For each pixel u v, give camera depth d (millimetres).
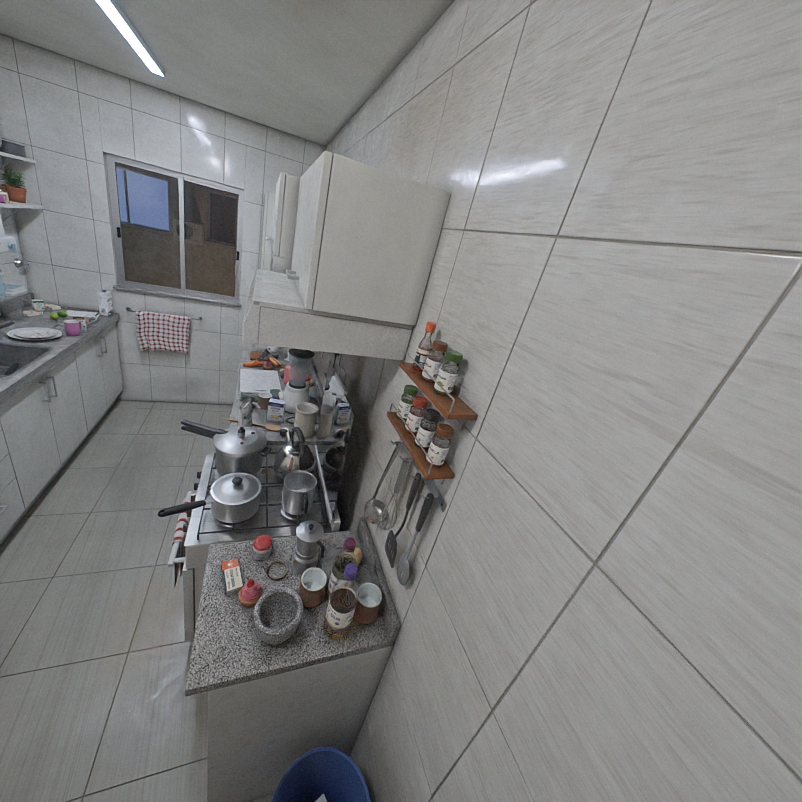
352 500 1488
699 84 375
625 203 443
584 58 517
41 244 2555
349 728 1185
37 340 2150
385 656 1021
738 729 314
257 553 1110
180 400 3423
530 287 590
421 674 848
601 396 457
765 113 323
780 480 299
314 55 1386
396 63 1293
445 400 733
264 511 1385
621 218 447
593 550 454
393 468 1093
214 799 1105
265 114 2356
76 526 1995
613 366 445
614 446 437
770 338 311
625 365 430
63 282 2700
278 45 1378
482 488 675
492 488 648
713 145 360
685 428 367
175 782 1211
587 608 457
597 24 500
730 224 342
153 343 3042
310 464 1564
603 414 453
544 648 516
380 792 1032
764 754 297
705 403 353
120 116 2378
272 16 1190
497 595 617
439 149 938
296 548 1109
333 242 826
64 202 2489
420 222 869
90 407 2572
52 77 2201
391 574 1056
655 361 398
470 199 780
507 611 592
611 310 452
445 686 750
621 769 404
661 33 415
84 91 2272
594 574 451
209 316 3150
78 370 2360
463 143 824
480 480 683
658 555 383
